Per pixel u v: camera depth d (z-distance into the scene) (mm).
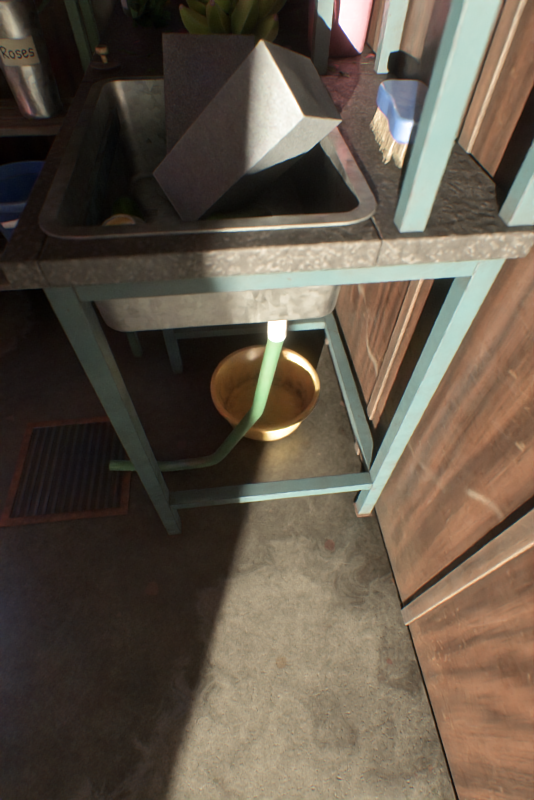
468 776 664
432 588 722
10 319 1427
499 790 578
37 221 414
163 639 852
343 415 1194
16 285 391
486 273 463
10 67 919
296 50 777
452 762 716
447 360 577
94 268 386
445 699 722
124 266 388
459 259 425
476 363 545
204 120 474
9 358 1318
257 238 399
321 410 1204
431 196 380
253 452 1118
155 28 866
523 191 389
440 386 645
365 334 978
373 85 663
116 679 810
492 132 475
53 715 776
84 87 648
